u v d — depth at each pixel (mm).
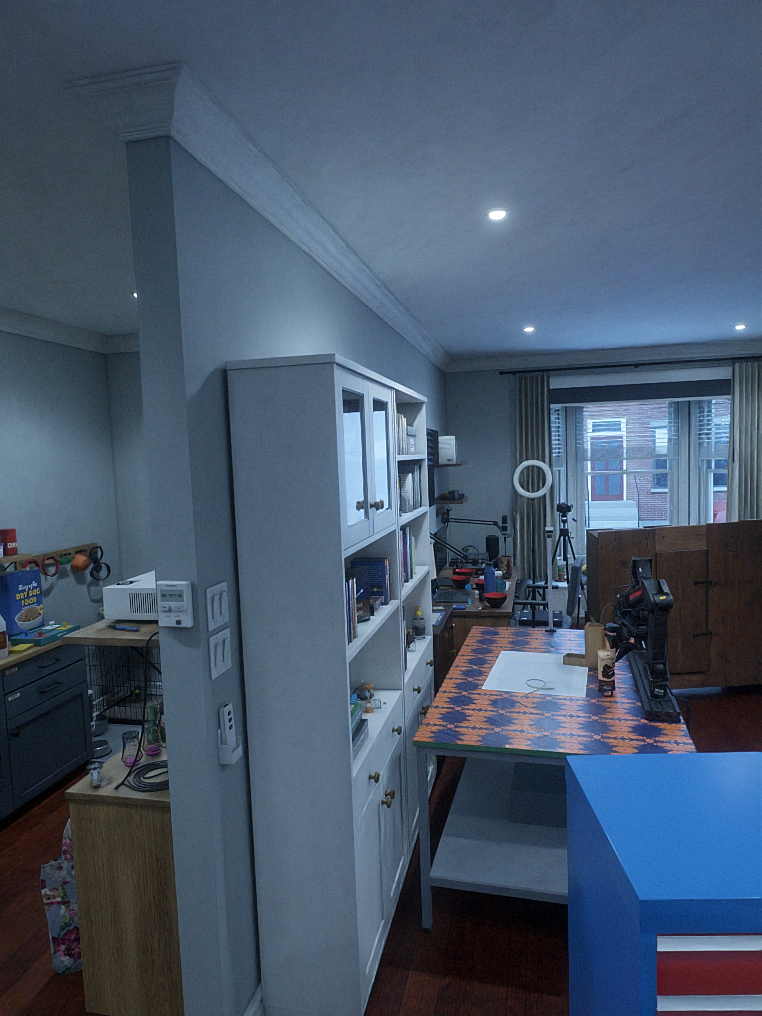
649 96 1710
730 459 6025
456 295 3802
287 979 1989
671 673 4370
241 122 1767
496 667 3068
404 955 2288
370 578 2492
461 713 2543
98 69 1507
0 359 3794
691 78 1633
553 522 6406
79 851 1907
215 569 1804
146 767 2017
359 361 3342
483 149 1976
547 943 2320
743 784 1363
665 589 2488
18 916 2560
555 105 1738
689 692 4614
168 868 1847
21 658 3274
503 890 2298
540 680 2865
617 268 3351
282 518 1855
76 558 4324
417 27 1400
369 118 1770
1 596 3542
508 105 1730
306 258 2578
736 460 5937
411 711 2795
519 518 6419
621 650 2683
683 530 4294
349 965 1939
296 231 2398
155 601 1949
